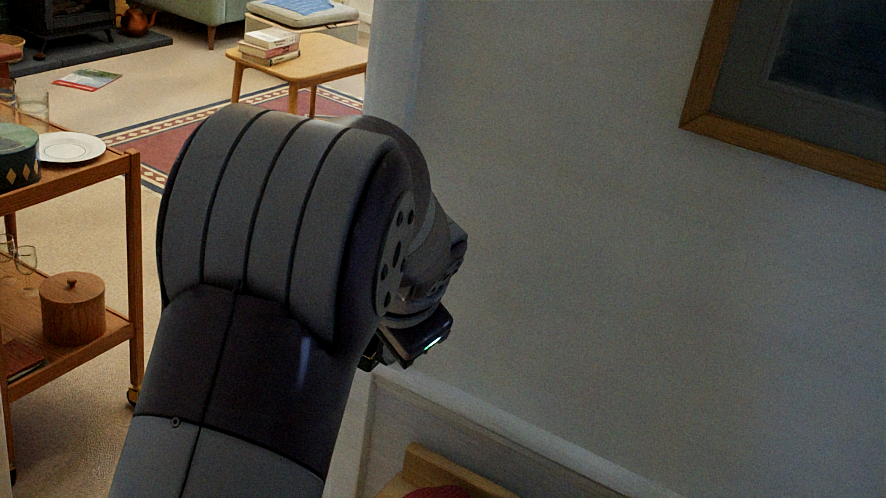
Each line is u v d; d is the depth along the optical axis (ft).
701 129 2.418
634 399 2.889
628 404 2.908
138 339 7.072
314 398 1.067
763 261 2.516
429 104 2.906
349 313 1.060
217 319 1.035
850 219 2.357
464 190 2.951
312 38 12.917
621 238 2.717
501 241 2.945
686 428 2.827
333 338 1.082
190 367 1.035
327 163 1.052
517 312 3.009
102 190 10.794
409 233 1.212
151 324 8.499
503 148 2.821
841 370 2.507
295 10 15.008
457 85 2.829
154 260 9.537
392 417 3.485
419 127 2.957
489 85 2.770
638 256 2.709
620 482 2.952
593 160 2.677
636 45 2.491
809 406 2.592
